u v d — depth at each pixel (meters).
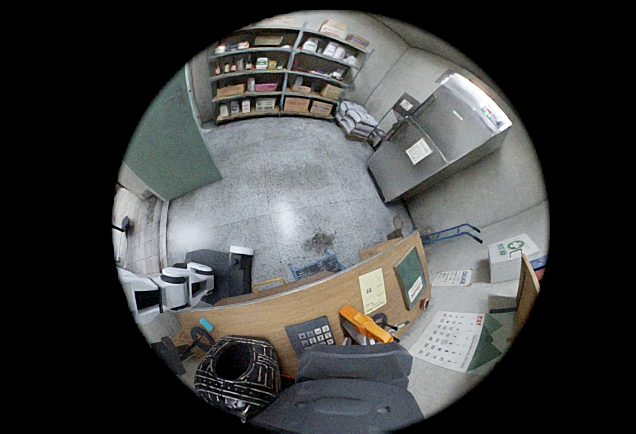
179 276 0.201
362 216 1.433
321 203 1.273
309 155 1.417
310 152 1.440
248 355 0.125
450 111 0.389
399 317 0.364
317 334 0.237
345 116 1.696
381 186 1.528
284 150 1.299
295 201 1.169
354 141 1.944
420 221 1.730
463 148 0.477
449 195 1.169
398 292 0.395
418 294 0.410
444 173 0.885
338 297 0.310
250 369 0.072
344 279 0.333
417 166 0.984
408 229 1.755
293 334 0.218
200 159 0.530
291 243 1.042
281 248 0.995
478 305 0.183
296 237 1.074
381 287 0.369
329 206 1.299
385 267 0.402
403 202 1.917
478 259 0.440
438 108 0.472
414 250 0.466
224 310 0.181
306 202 1.211
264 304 0.233
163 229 0.450
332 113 1.929
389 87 1.133
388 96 1.285
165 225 0.474
